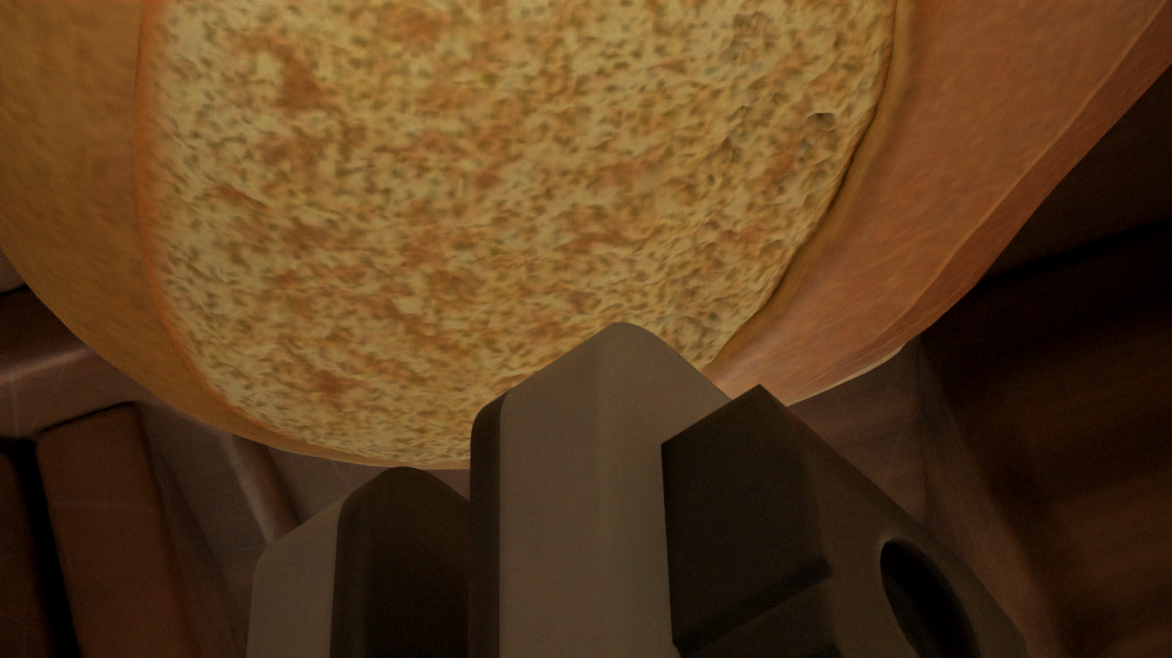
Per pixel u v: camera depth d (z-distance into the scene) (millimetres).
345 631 107
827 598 95
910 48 140
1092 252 281
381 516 112
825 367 177
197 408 175
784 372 173
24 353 231
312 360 154
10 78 145
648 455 105
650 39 132
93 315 165
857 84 141
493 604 101
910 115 145
